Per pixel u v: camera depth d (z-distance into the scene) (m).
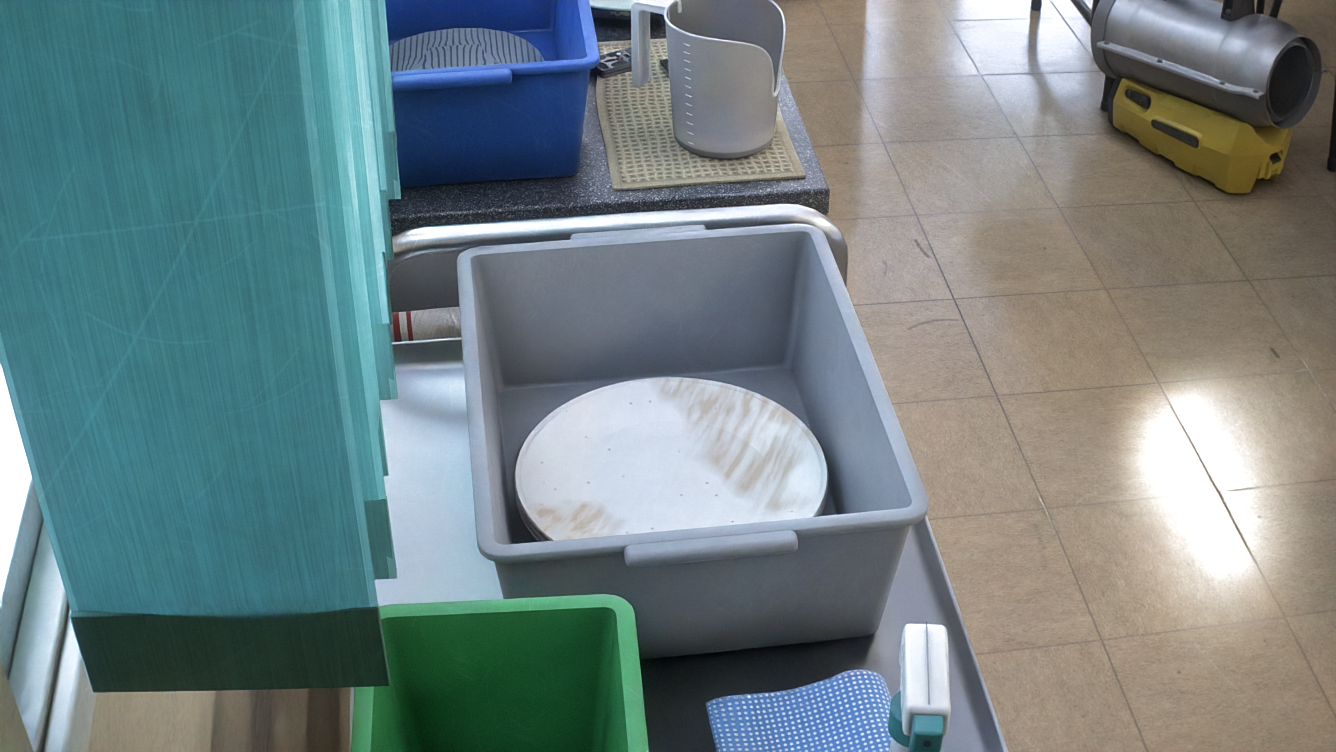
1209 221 3.457
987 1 4.316
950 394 2.983
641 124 1.866
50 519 0.644
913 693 0.912
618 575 1.234
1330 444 2.865
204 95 0.541
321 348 0.604
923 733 0.893
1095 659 2.465
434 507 1.447
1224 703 2.387
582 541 1.205
